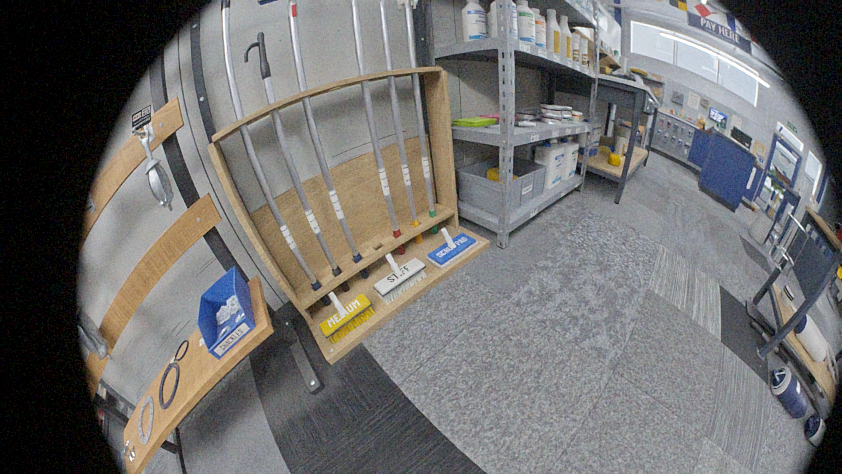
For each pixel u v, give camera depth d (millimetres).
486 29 565
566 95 1443
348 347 772
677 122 2309
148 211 217
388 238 980
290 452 520
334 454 539
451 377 713
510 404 644
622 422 554
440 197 1112
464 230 1160
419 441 582
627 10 1752
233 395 623
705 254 1056
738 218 1561
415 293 904
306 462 507
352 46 453
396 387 695
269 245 653
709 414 472
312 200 705
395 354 774
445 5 494
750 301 754
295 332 806
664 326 757
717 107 2019
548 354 742
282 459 497
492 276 990
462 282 976
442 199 1111
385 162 839
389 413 638
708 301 807
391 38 513
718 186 1676
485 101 1010
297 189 576
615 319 807
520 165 1228
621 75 932
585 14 500
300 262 708
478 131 787
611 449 506
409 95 741
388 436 590
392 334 827
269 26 199
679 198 1639
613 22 1154
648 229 1219
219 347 348
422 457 550
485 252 1092
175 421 223
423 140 808
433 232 1142
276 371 718
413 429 606
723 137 1229
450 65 750
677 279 922
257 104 375
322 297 844
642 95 807
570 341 766
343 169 730
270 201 524
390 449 564
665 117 2435
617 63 1415
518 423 604
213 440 465
